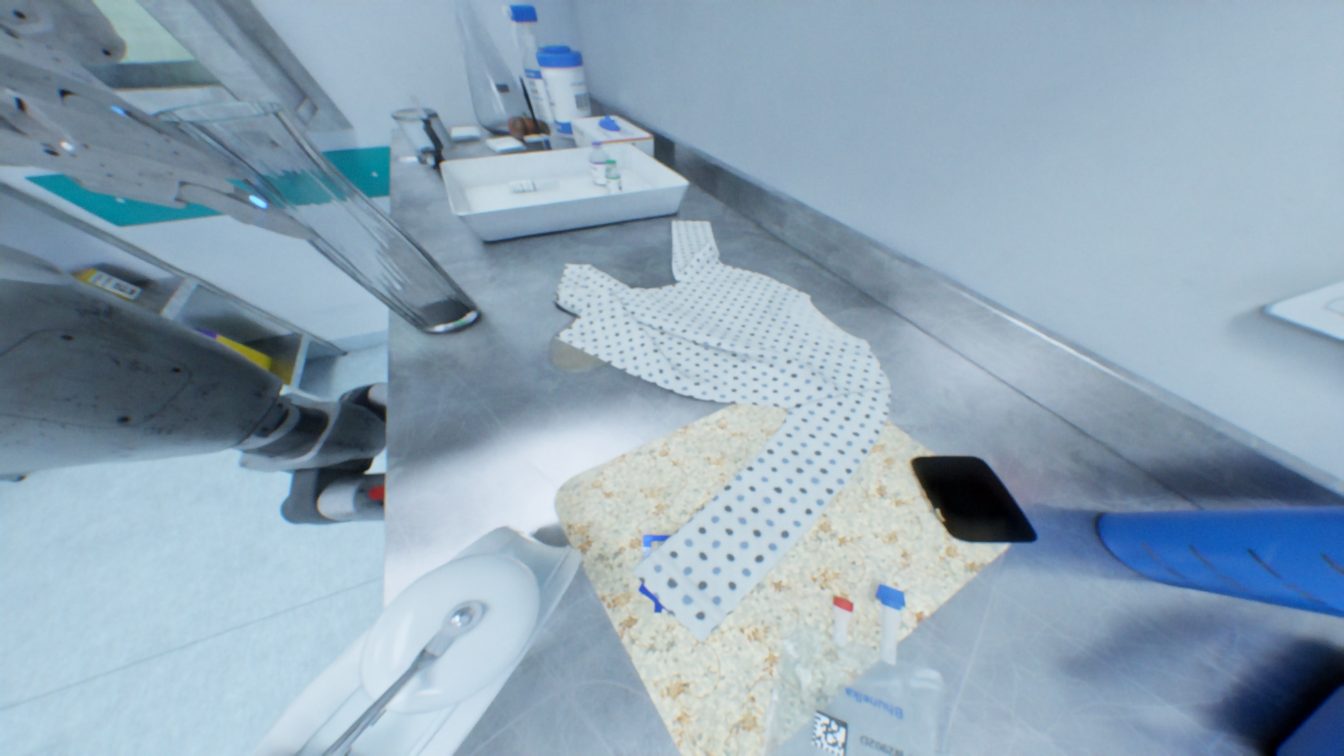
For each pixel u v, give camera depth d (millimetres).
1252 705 160
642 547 202
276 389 345
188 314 1078
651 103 631
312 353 1397
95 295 236
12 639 804
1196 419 207
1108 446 251
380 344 1481
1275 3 144
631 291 362
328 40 670
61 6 186
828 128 347
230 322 1152
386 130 827
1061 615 183
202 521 986
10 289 197
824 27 306
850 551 202
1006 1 208
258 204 147
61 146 101
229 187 133
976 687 164
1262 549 151
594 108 854
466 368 301
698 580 186
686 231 474
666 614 180
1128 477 237
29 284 205
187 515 997
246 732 706
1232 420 205
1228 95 162
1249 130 161
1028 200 240
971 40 229
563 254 434
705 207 533
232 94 582
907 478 232
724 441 251
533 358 310
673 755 149
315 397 1176
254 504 1019
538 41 773
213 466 1100
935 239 306
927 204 298
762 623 178
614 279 376
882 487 228
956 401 280
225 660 781
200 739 699
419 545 204
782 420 263
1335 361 169
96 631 815
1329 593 137
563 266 415
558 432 258
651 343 294
